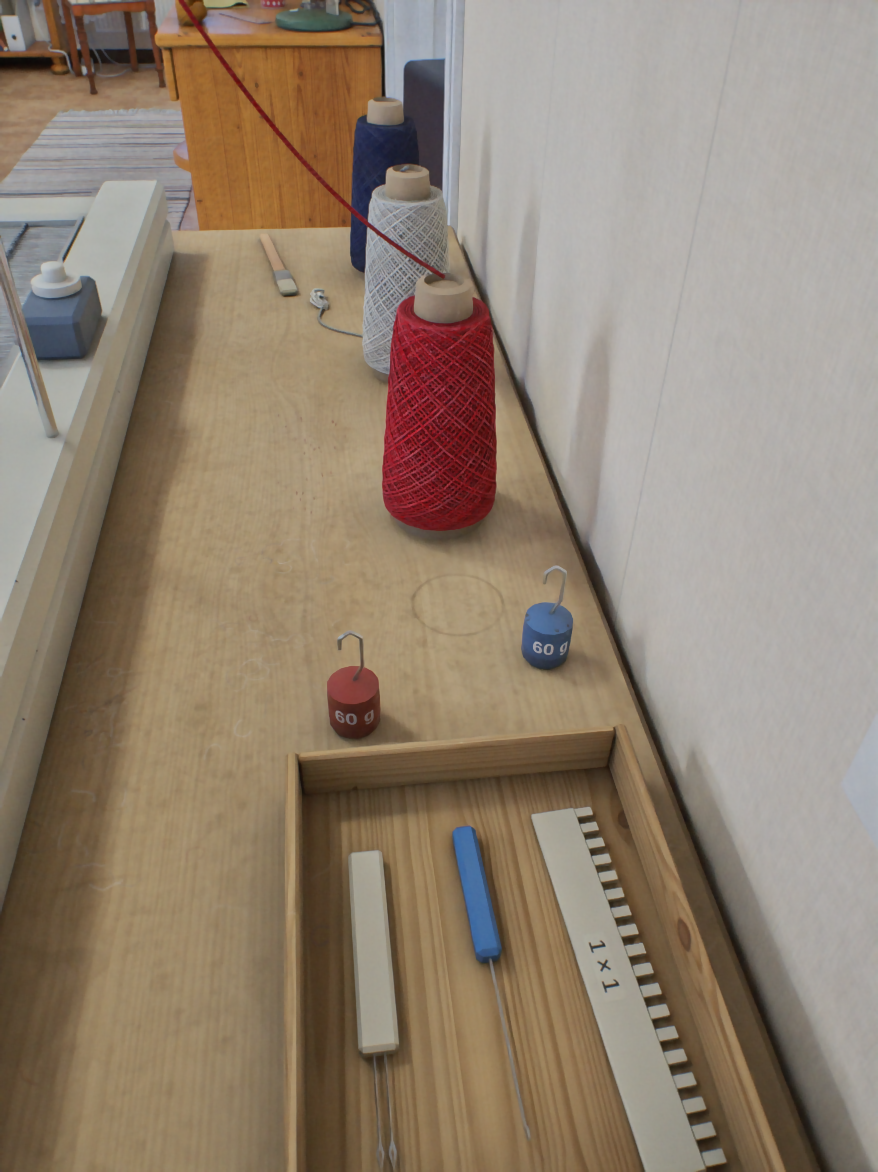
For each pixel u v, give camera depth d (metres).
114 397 0.688
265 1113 0.347
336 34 1.906
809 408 0.331
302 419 0.740
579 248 0.610
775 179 0.344
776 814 0.378
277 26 1.951
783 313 0.345
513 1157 0.332
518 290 0.808
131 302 0.759
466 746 0.442
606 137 0.539
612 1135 0.338
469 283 0.537
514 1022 0.369
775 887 0.384
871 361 0.291
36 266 0.836
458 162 1.085
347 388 0.781
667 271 0.458
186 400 0.760
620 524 0.561
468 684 0.519
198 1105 0.348
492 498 0.624
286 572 0.592
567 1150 0.334
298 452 0.702
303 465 0.688
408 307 0.551
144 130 3.966
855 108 0.291
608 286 0.554
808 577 0.340
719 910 0.446
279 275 0.948
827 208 0.311
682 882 0.388
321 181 0.487
